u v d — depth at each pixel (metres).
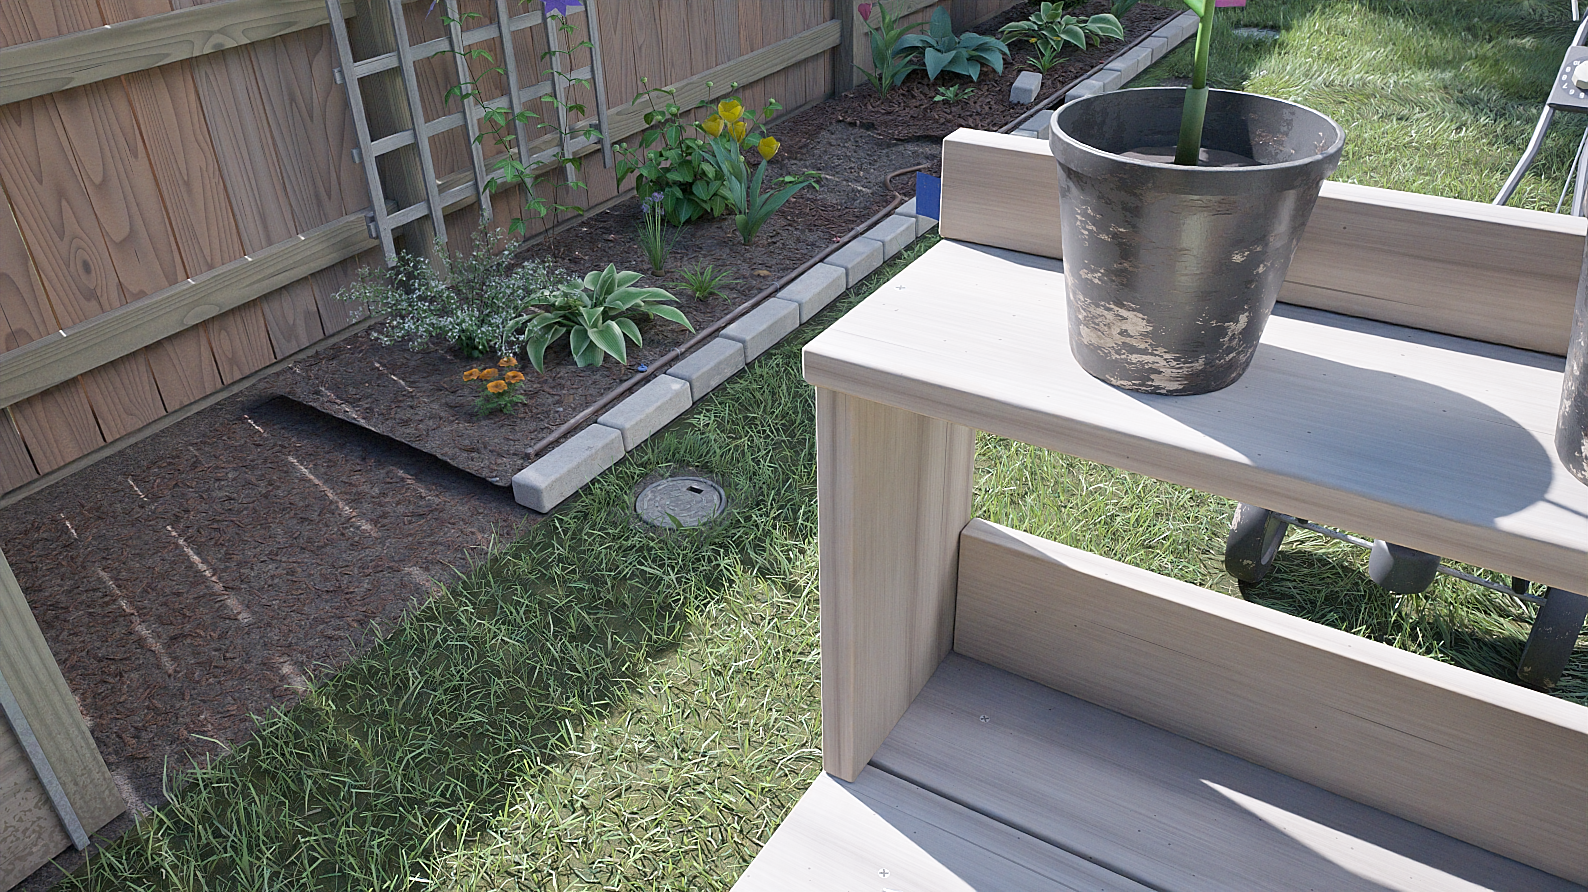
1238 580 2.066
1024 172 0.531
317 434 2.600
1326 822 0.585
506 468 2.370
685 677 1.900
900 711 0.650
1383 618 1.943
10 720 1.504
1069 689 0.663
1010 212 0.544
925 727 0.649
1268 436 0.408
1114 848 0.576
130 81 2.366
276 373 2.706
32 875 1.613
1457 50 4.922
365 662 1.954
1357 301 0.479
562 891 1.558
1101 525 2.127
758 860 0.577
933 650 0.671
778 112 4.447
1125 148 0.461
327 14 2.662
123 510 2.369
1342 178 3.767
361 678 1.921
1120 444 0.419
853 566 0.539
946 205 0.561
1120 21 5.498
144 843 1.647
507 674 1.919
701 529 2.251
